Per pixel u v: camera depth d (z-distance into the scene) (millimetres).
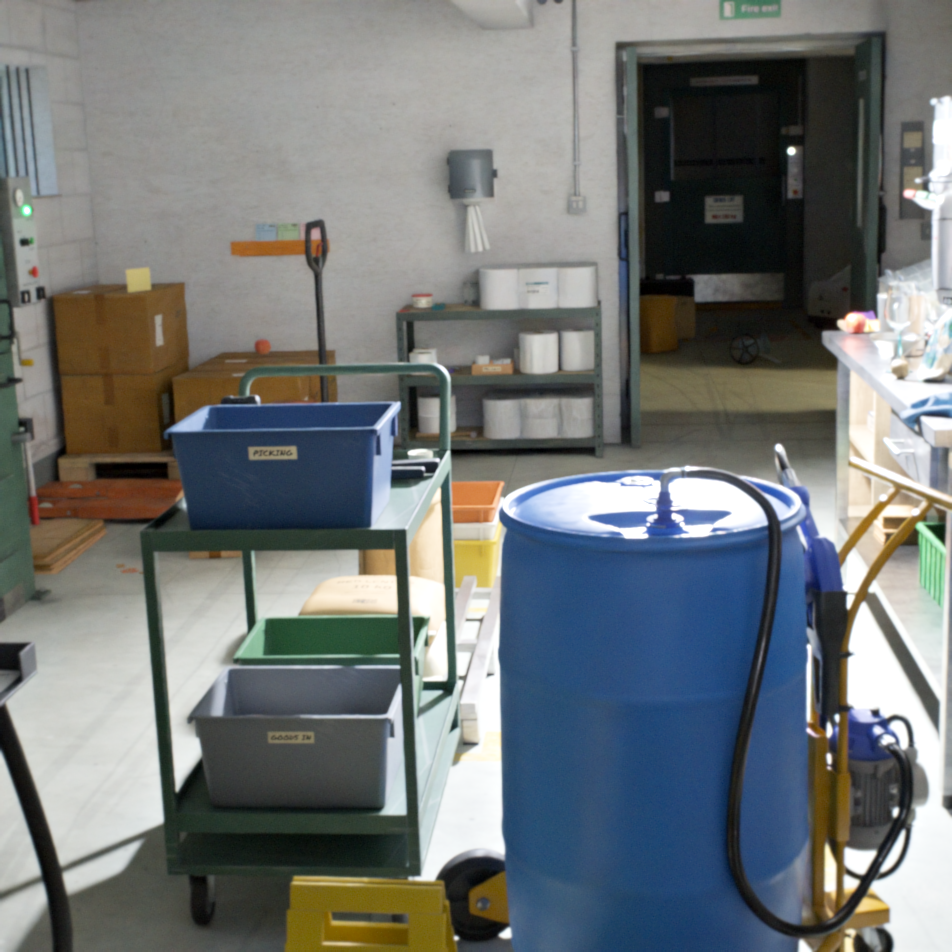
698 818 2393
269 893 3173
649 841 2399
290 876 3245
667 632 2334
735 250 14026
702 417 8585
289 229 7822
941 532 4272
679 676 2345
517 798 2541
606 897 2438
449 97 7637
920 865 3199
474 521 5198
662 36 7486
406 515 2980
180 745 3998
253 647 3444
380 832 2924
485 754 3868
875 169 7338
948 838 3318
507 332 7860
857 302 7795
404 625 2831
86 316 7178
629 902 2428
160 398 7301
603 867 2429
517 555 2469
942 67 7402
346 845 3040
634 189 7457
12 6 6891
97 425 7289
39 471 7135
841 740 2642
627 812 2397
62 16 7517
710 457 7473
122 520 6562
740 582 2350
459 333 7883
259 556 5886
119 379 7231
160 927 3047
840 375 4968
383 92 7661
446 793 3640
